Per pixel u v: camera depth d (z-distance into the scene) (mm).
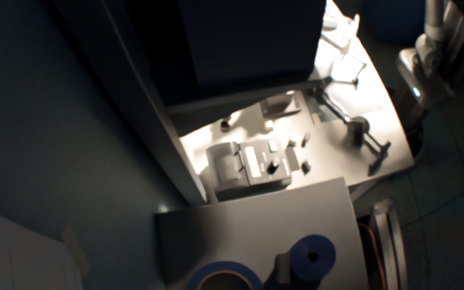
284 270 368
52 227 172
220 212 451
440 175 1566
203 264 416
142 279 320
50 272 148
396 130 817
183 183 562
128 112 327
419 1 1578
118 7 229
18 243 125
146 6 485
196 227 444
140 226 370
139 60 289
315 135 840
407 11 1722
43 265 143
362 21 2267
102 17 203
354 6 2371
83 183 240
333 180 454
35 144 173
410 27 1880
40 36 188
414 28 1878
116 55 245
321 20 313
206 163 836
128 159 383
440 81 963
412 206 1517
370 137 799
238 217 445
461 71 804
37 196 163
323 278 385
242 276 380
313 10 298
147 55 442
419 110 1243
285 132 855
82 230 216
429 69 936
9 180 134
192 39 318
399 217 1503
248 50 349
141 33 418
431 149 1664
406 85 1300
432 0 651
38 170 171
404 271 807
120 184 334
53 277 149
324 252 383
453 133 1686
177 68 432
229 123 861
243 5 284
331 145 821
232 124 883
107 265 242
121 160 355
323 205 437
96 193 263
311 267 374
